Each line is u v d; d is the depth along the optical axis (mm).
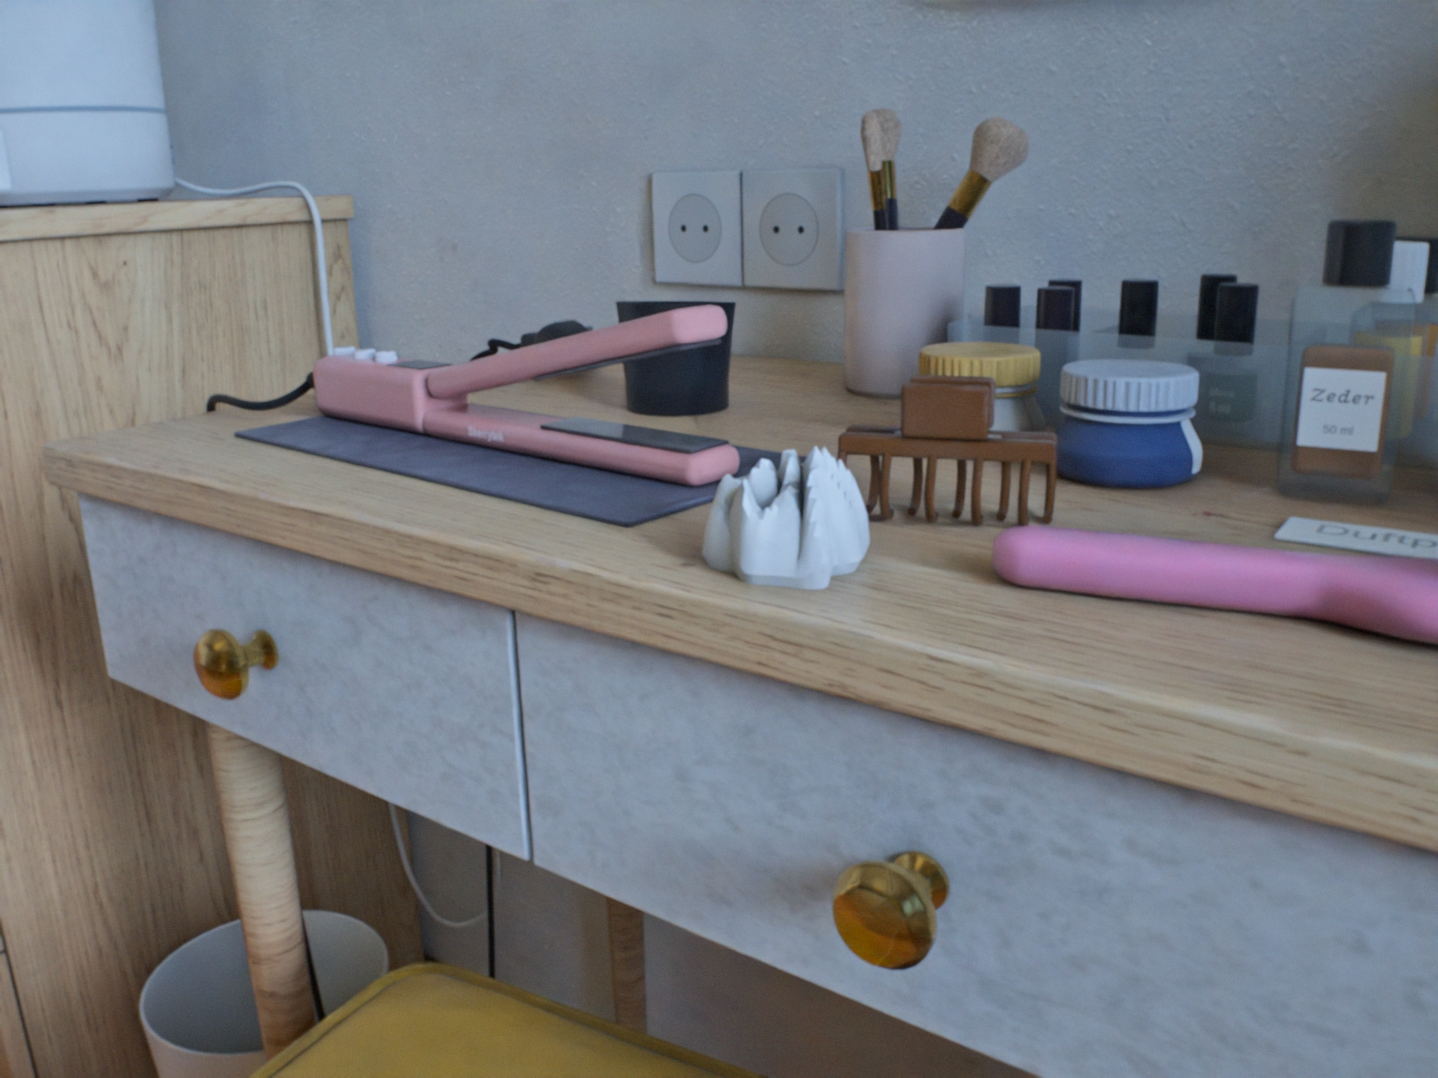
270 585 573
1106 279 765
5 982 1005
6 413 940
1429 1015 300
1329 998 315
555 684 468
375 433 649
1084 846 349
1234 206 709
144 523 633
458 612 493
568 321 833
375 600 525
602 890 481
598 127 977
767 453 583
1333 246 470
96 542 672
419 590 505
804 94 860
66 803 1026
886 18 810
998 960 376
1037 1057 376
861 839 397
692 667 423
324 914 1112
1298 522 458
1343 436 480
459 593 474
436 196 1107
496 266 1082
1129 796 337
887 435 465
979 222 806
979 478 454
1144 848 337
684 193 931
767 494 415
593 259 1013
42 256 943
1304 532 445
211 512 570
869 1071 1044
